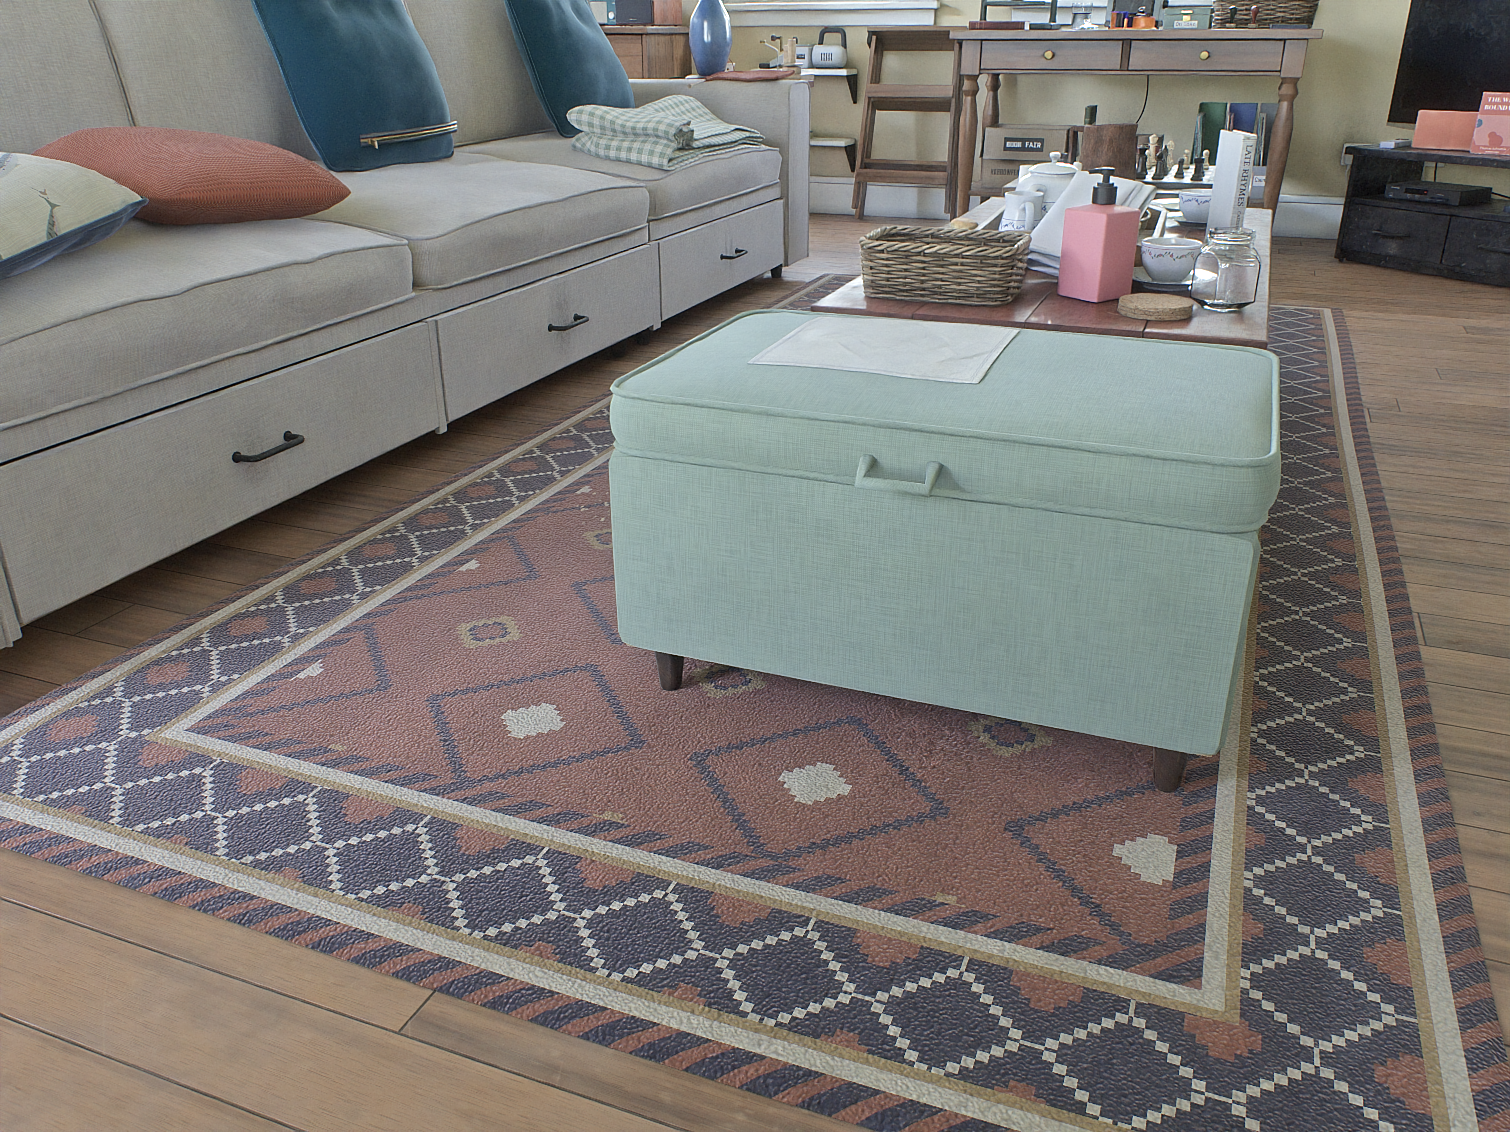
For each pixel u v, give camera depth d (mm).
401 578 1824
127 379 1619
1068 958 1073
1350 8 4441
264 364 1859
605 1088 950
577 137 3113
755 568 1347
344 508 2108
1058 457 1168
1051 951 1081
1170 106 4785
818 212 5465
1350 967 1061
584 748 1390
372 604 1741
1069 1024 1002
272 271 1826
